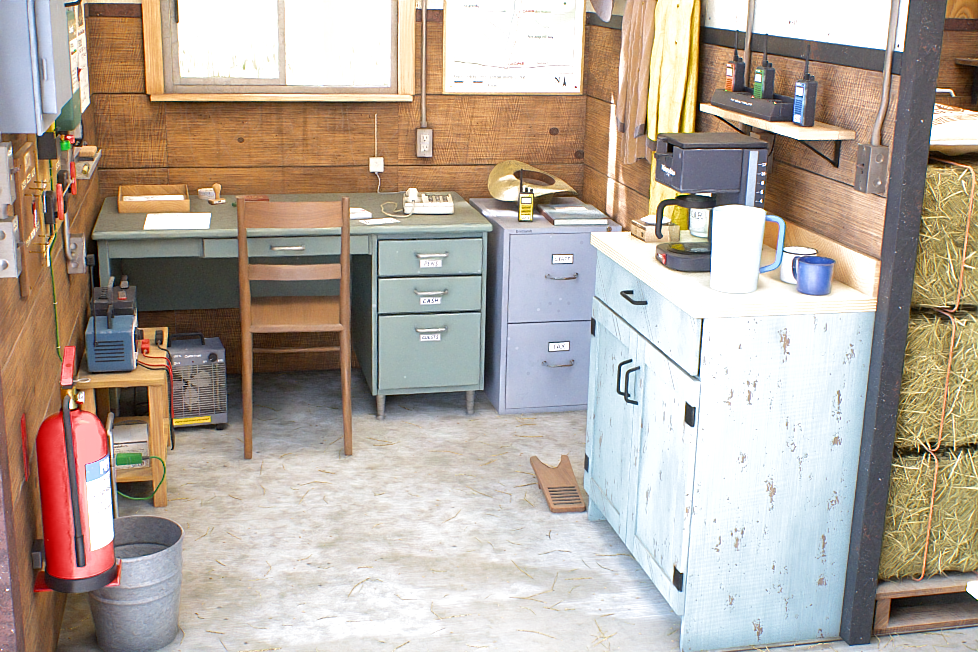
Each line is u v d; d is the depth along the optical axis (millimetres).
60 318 3406
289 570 3482
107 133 4760
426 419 4671
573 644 3137
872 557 3102
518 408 4748
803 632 3179
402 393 4605
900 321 2935
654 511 3233
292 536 3689
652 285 3130
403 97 4926
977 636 3225
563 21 5028
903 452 3172
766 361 2941
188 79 4802
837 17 3098
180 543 3035
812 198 3260
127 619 2995
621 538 3484
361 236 4390
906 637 3212
